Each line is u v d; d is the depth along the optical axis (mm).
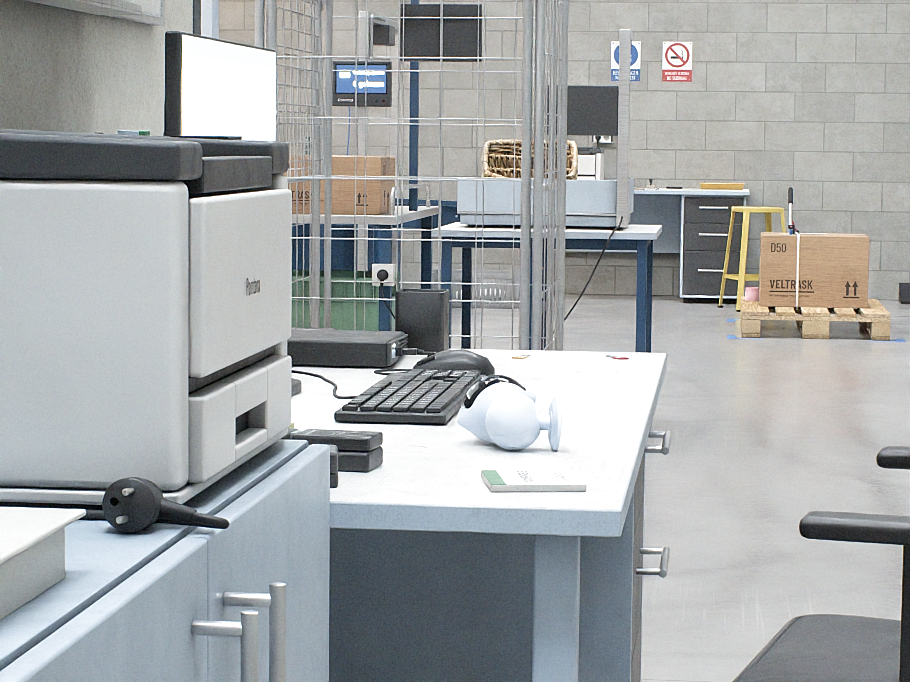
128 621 1324
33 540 1271
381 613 3129
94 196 1578
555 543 2048
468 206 8253
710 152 15434
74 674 1214
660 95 15440
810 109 15331
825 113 15321
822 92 15311
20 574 1277
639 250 8047
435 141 15648
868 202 15340
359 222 7713
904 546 2392
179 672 1452
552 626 2055
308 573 1901
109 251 1580
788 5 15287
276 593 1568
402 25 6364
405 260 15745
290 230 1923
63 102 2908
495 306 14238
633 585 3129
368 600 3130
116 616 1297
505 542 3100
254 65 2917
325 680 1994
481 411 2401
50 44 2846
